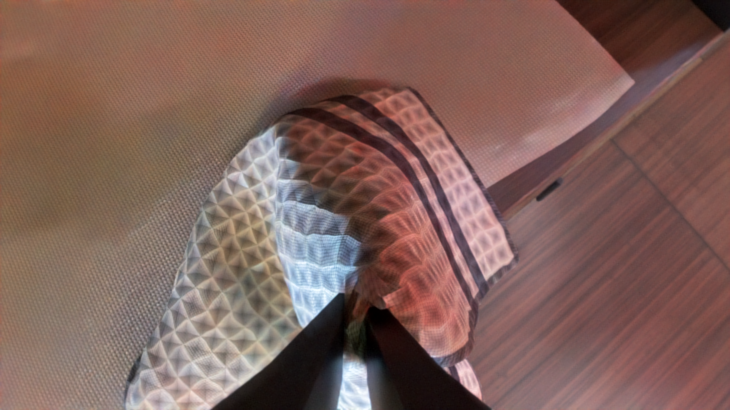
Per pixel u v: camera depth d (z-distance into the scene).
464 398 0.078
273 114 0.223
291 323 0.191
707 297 1.091
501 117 0.222
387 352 0.093
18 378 0.191
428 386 0.082
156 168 0.215
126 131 0.220
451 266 0.165
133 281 0.202
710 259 1.116
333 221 0.136
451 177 0.202
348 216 0.135
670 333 1.069
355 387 0.126
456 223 0.191
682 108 1.225
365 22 0.237
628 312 1.083
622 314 1.082
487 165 0.216
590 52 0.232
